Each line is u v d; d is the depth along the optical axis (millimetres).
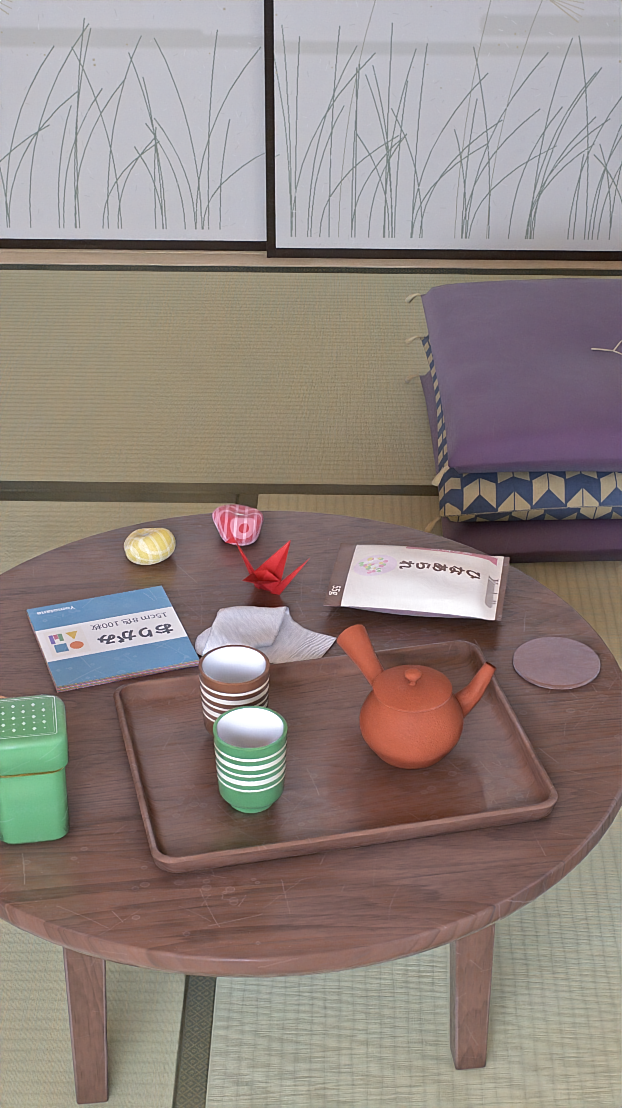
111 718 1924
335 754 1864
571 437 2708
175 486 2998
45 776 1721
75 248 3789
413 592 2064
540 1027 2028
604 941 2138
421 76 3564
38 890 1708
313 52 3544
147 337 3455
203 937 1658
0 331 3474
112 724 1916
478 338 2943
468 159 3647
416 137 3626
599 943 2136
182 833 1764
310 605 2100
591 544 2784
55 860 1742
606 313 3022
